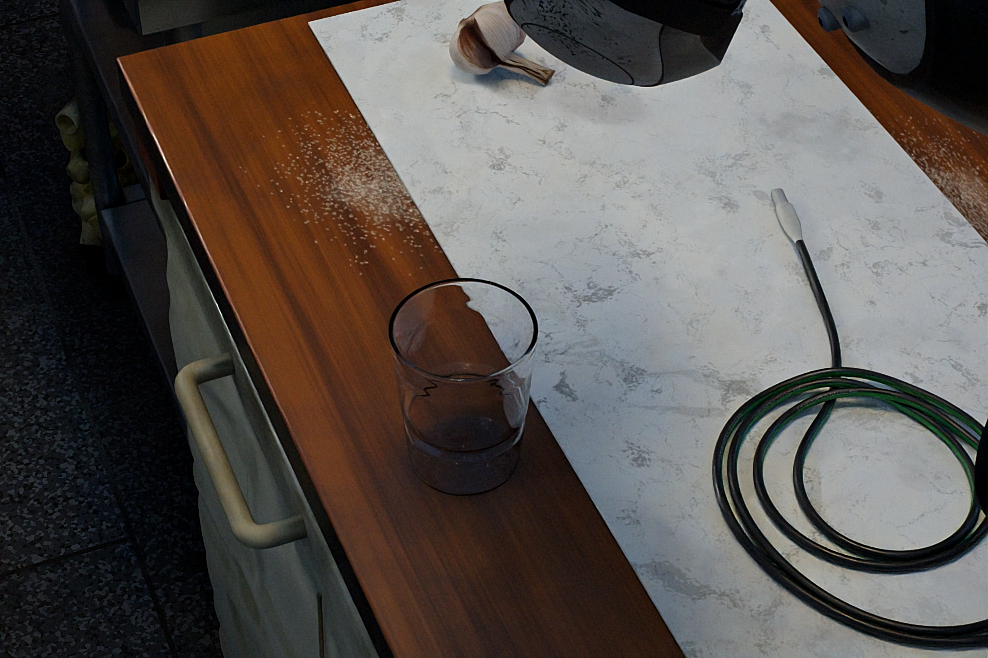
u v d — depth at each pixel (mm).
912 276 1215
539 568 1053
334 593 1156
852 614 1022
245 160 1301
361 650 1120
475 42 1350
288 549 1293
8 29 2833
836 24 387
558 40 743
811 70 1368
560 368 1157
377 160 1301
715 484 1085
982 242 1238
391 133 1317
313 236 1246
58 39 2815
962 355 1165
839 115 1331
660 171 1288
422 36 1396
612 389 1145
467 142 1310
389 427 1127
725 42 745
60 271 2459
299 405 1140
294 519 1189
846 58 1383
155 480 2209
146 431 2263
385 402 1142
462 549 1062
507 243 1237
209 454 1229
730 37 749
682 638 1016
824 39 1400
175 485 2203
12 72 2758
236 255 1233
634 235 1242
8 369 2335
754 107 1337
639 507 1080
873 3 365
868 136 1315
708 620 1024
